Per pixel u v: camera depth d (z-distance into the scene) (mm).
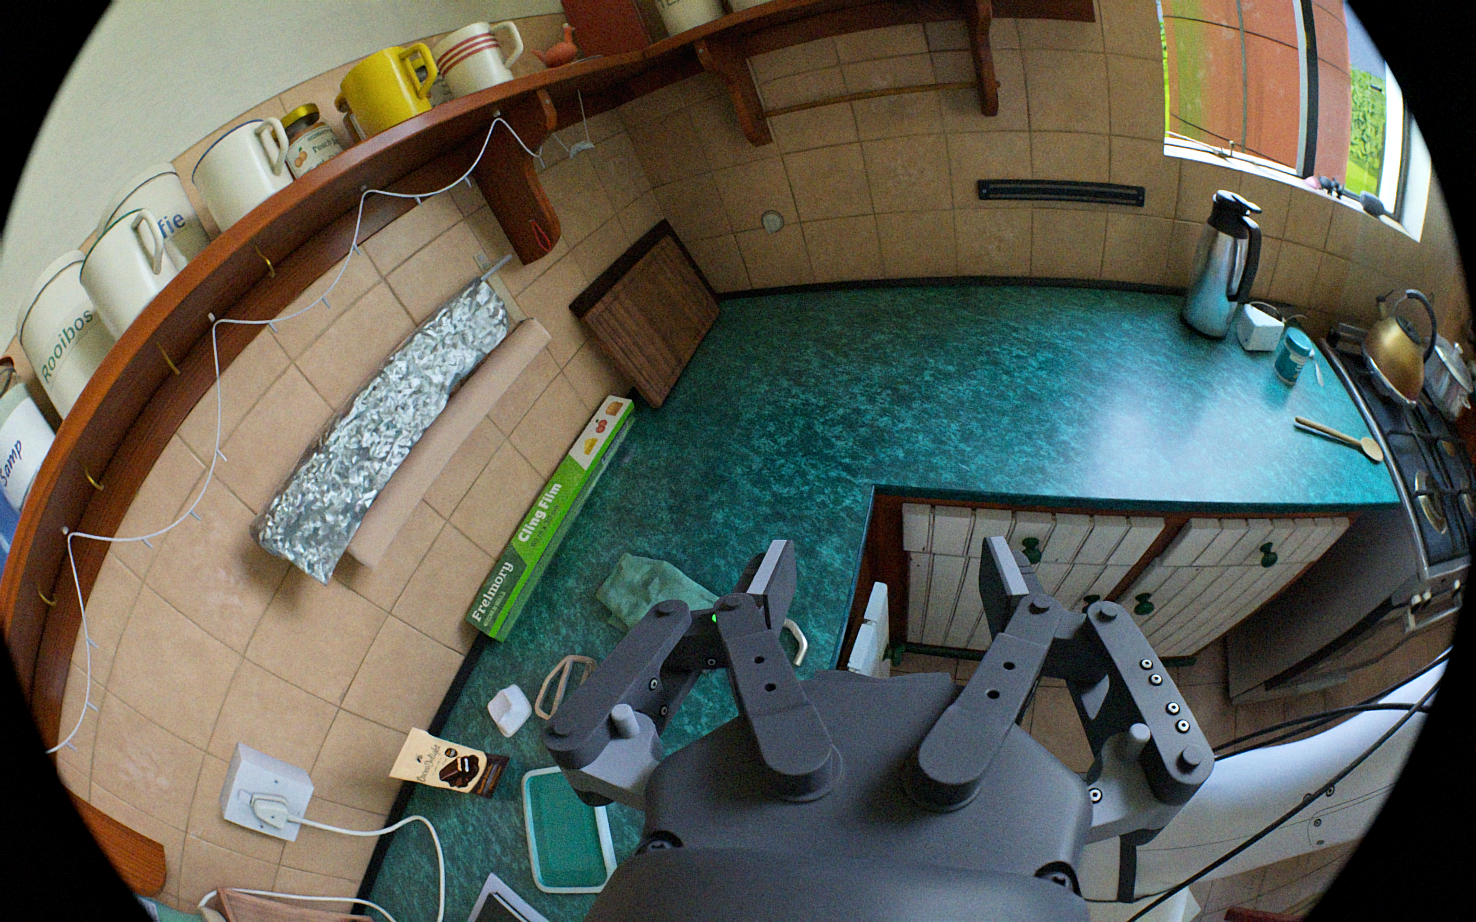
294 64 243
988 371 680
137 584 151
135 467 163
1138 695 52
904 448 635
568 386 805
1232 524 378
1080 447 517
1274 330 393
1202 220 485
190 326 185
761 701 76
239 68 172
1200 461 406
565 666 546
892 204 817
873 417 699
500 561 647
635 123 851
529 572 650
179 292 133
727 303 1141
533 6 559
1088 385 579
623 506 744
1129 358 577
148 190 101
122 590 128
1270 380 396
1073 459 510
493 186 564
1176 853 102
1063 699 884
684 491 723
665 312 942
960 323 789
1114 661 63
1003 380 655
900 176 763
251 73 192
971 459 579
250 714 254
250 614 293
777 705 74
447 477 584
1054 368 630
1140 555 504
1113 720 57
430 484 493
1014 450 560
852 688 82
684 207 996
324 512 343
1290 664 346
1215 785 113
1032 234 728
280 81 237
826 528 588
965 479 561
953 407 655
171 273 130
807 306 1004
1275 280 430
